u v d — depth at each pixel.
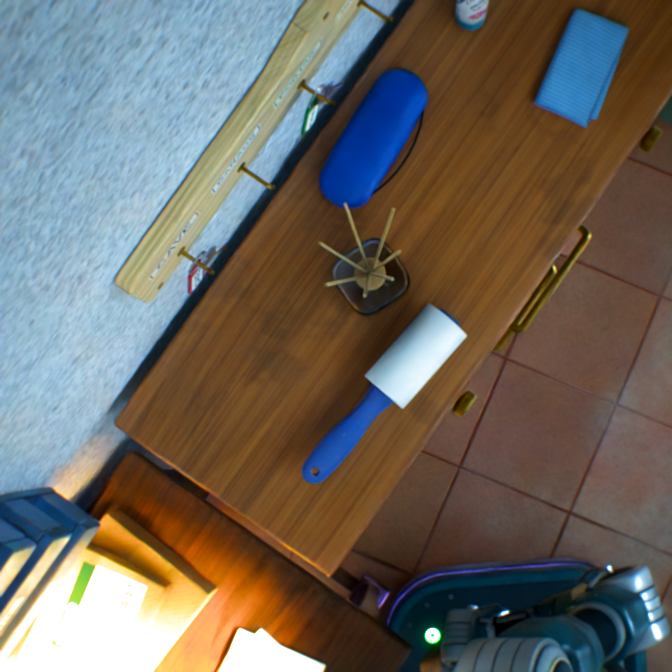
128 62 0.972
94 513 1.902
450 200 1.681
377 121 1.649
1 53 0.774
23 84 0.830
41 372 1.298
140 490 1.902
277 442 1.673
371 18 1.622
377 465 1.668
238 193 1.580
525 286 1.672
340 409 1.673
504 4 1.691
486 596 2.450
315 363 1.677
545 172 1.678
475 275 1.675
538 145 1.680
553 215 1.675
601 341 2.706
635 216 2.716
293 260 1.684
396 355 1.626
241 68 1.250
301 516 1.668
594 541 2.687
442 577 2.479
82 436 1.661
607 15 1.686
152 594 1.749
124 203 1.189
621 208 2.718
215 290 1.685
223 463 1.674
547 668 1.536
